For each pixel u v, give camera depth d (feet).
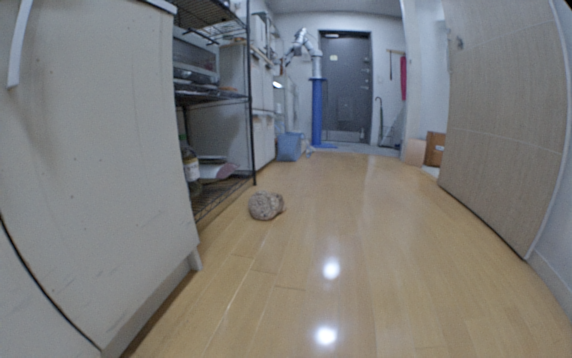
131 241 0.844
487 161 1.966
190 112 3.539
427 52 4.152
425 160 5.506
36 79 0.252
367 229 2.144
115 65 0.559
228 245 1.943
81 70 0.416
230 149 3.721
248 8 2.146
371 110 8.828
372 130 9.305
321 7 6.468
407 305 1.154
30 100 0.264
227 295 1.357
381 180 3.872
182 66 1.524
